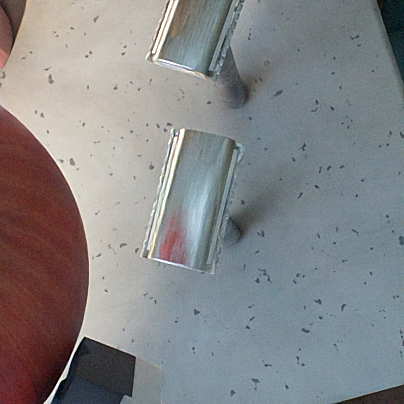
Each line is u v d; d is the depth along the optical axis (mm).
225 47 258
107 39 376
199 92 368
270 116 363
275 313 351
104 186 368
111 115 372
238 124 364
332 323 348
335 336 347
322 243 353
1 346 115
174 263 245
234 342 352
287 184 358
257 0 370
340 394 344
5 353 116
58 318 125
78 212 137
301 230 354
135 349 356
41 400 131
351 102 359
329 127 359
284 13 368
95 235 365
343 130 358
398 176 352
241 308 353
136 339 357
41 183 125
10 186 117
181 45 254
